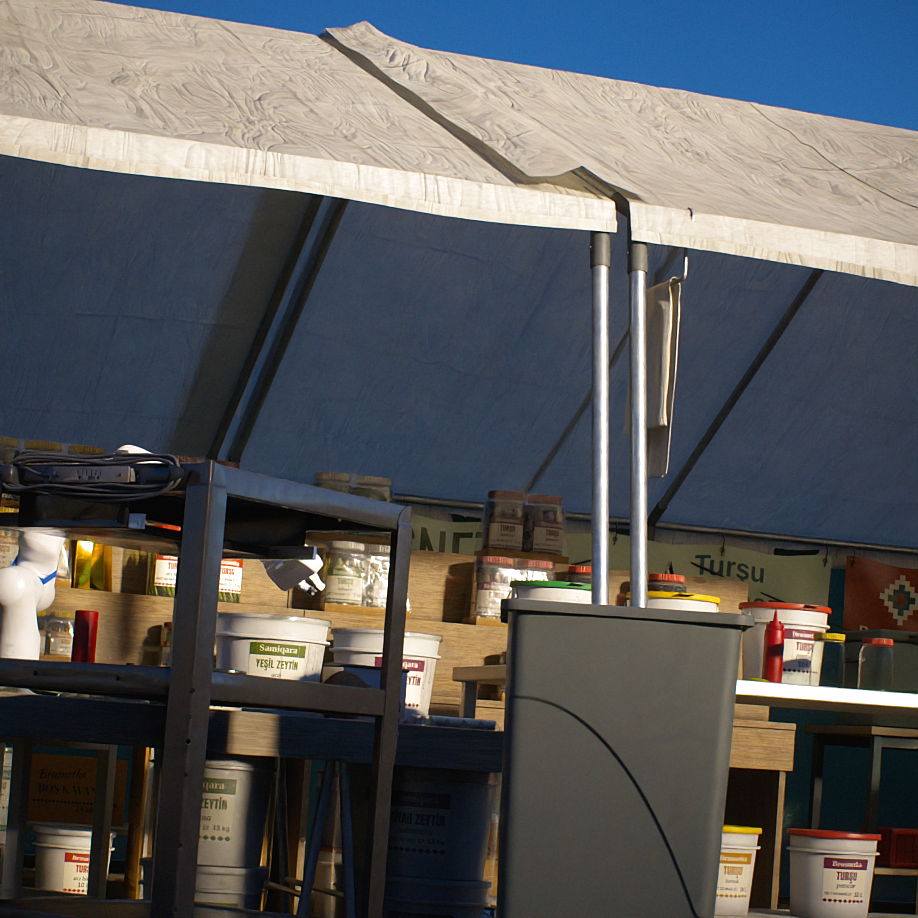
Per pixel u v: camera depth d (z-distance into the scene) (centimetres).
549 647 490.4
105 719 526.7
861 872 659.1
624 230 934.6
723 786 488.2
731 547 1118.2
